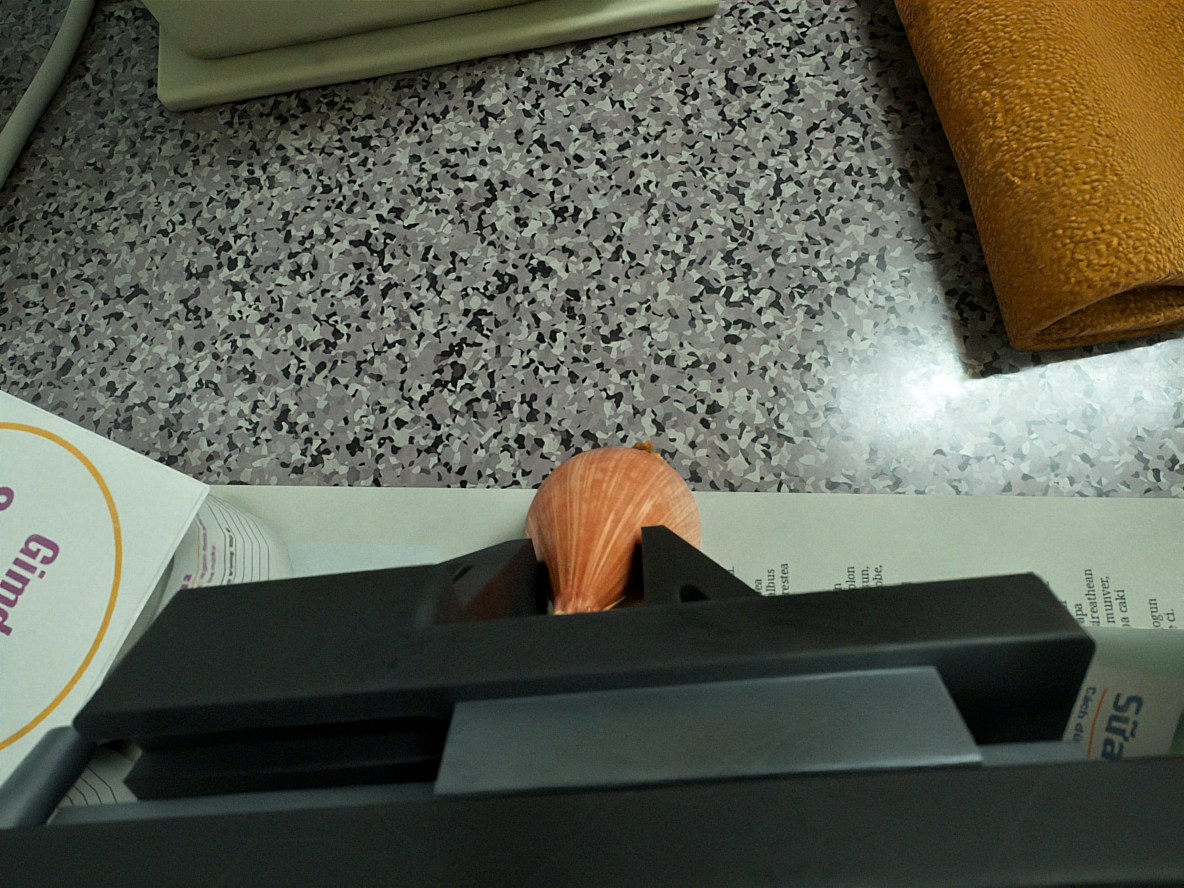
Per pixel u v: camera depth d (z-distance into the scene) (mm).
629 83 205
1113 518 162
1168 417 167
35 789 58
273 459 184
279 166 208
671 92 203
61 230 209
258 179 207
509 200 198
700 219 191
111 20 228
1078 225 151
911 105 195
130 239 206
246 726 58
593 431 178
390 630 61
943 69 177
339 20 198
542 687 54
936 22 179
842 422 173
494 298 190
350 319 193
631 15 203
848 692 51
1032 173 158
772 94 200
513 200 198
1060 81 160
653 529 111
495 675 55
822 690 52
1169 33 176
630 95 204
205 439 187
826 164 192
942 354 176
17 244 209
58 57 219
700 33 207
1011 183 161
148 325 198
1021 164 160
